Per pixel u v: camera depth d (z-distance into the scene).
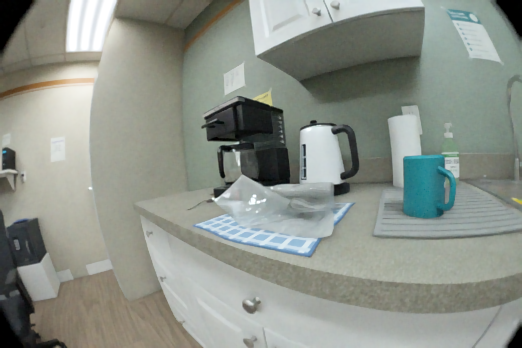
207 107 1.285
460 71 0.307
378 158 0.613
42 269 0.606
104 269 1.447
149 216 0.544
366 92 0.610
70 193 1.224
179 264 0.488
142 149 1.284
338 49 0.500
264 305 0.259
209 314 0.431
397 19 0.270
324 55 0.550
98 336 0.538
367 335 0.148
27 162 0.700
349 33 0.397
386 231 0.201
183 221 0.391
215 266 0.336
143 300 1.110
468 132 0.354
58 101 0.972
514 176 0.165
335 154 0.510
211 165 1.332
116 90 1.041
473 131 0.335
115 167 1.101
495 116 0.234
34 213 0.775
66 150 1.170
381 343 0.134
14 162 0.497
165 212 0.503
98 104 0.934
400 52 0.437
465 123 0.356
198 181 1.489
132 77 1.134
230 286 0.314
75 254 1.179
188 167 1.579
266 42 0.509
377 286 0.123
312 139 0.518
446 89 0.381
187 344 0.740
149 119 1.317
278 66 0.636
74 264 1.137
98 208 0.977
